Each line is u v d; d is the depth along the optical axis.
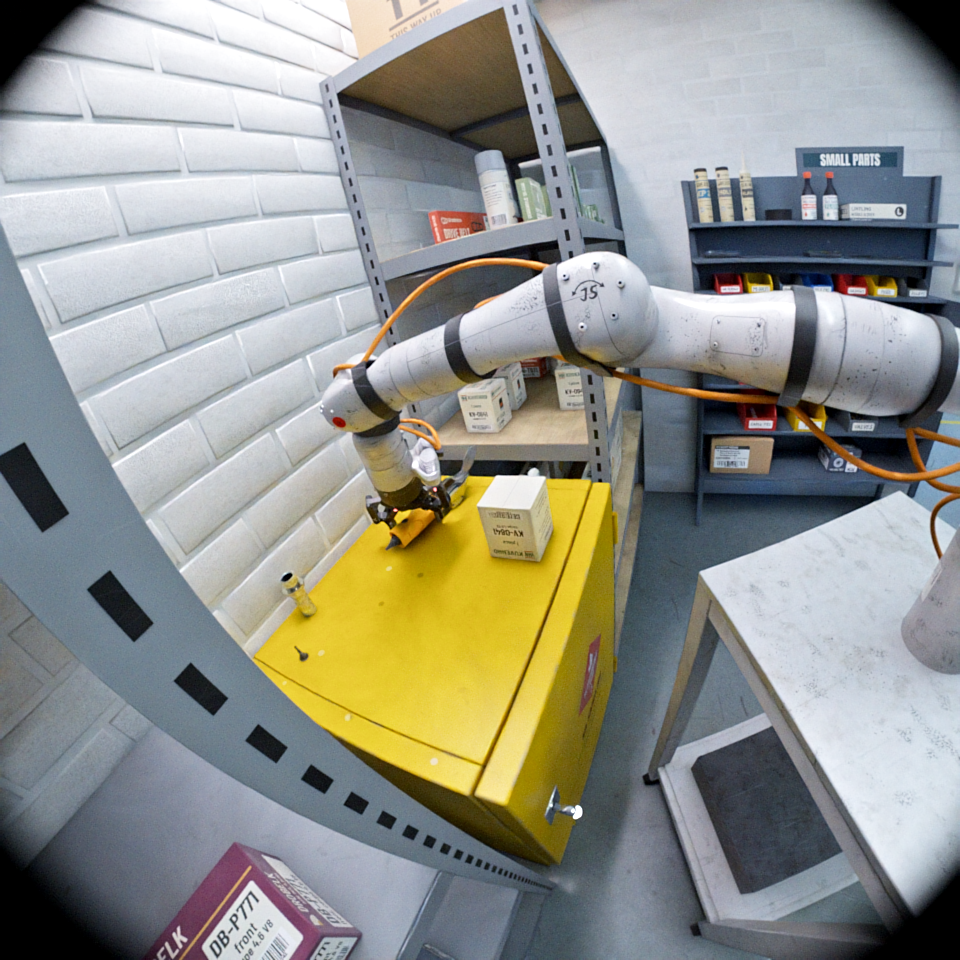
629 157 1.319
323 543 0.692
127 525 0.077
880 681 0.258
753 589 0.420
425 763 0.354
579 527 0.663
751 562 0.457
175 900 0.182
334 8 0.518
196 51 0.327
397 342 0.823
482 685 0.435
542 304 0.297
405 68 0.559
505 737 0.372
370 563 0.689
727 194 1.167
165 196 0.360
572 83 0.742
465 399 0.911
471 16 0.404
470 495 0.820
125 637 0.073
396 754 0.368
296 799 0.116
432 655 0.489
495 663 0.460
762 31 0.808
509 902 0.411
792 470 1.543
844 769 0.211
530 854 0.623
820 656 0.311
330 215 0.647
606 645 0.860
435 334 0.372
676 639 1.330
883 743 0.212
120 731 0.320
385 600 0.599
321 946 0.141
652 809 0.830
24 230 0.223
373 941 0.169
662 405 1.893
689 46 0.948
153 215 0.353
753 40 0.841
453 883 0.450
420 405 0.969
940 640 0.229
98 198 0.284
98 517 0.069
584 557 0.597
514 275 1.526
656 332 0.318
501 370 0.999
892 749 0.204
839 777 0.208
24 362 0.052
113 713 0.319
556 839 0.573
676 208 1.369
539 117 0.480
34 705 0.239
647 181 1.352
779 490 1.834
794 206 1.137
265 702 0.112
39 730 0.236
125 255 0.333
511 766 0.340
